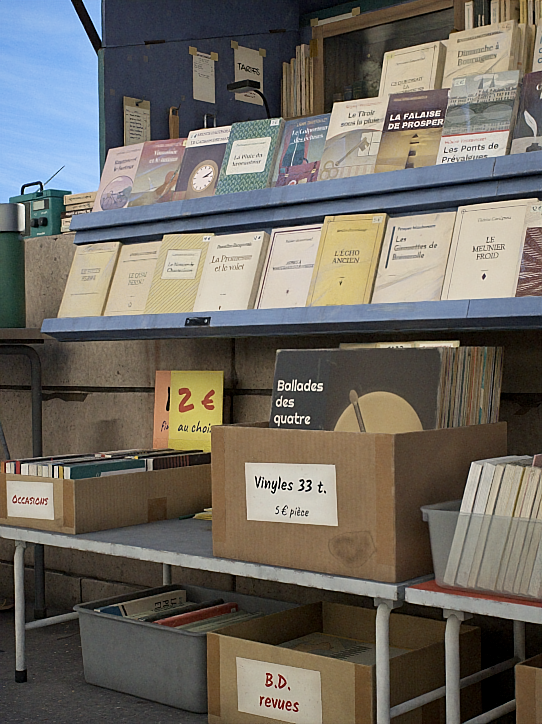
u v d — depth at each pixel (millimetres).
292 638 2030
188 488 2207
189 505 2209
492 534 1469
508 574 1450
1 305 2603
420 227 1835
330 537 1618
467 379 1708
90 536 1981
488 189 1756
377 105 1977
